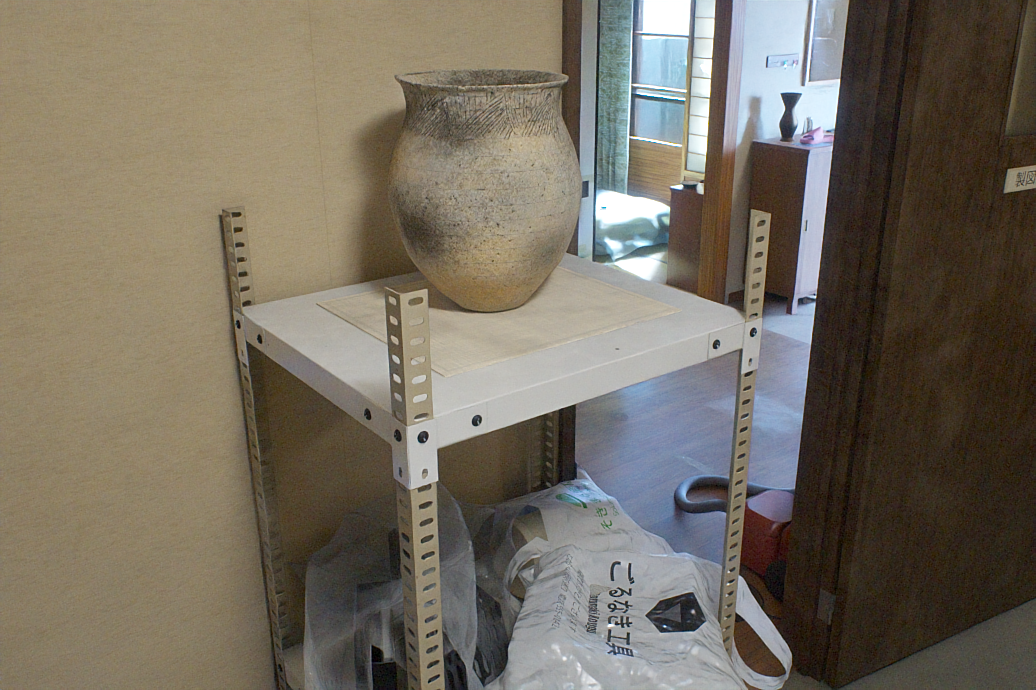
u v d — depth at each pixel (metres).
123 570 1.351
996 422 2.599
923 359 2.359
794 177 5.280
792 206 5.334
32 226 1.154
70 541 1.293
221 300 1.323
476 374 1.096
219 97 1.242
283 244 1.354
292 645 1.543
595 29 4.609
